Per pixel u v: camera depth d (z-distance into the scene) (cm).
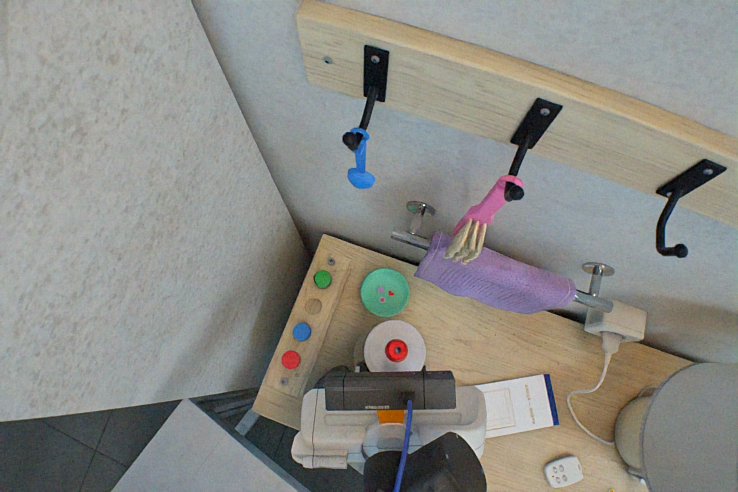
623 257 47.7
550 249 53.1
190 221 41.4
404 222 62.5
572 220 44.2
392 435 41.6
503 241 56.0
